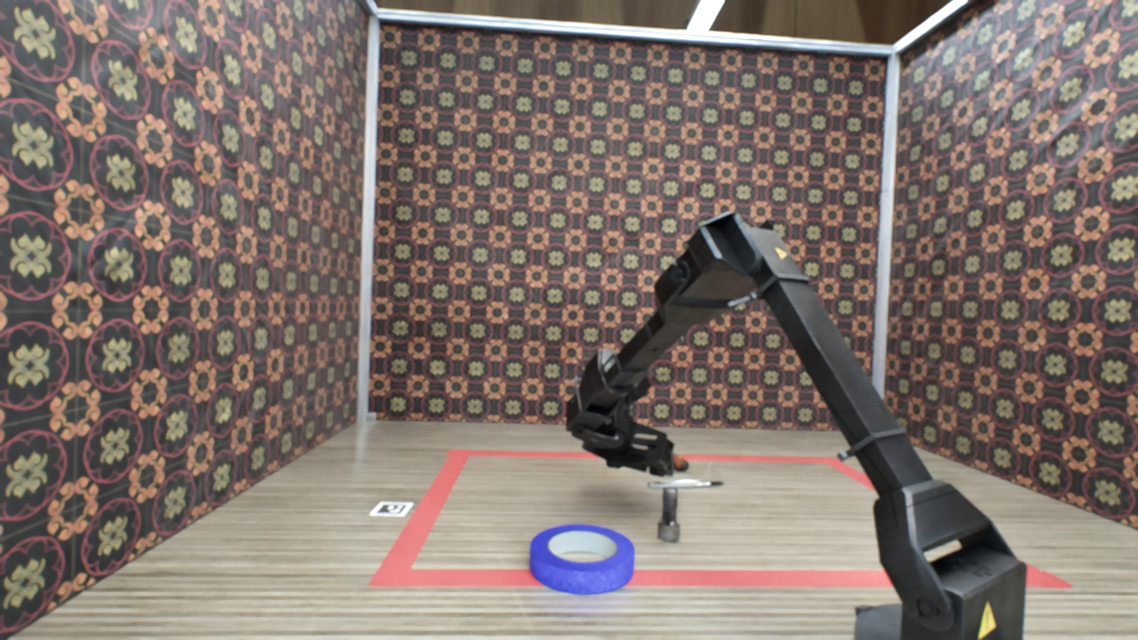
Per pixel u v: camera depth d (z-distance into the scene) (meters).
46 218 0.467
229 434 0.756
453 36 1.298
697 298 0.543
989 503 0.874
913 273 1.273
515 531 0.696
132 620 0.478
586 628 0.491
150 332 0.596
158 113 0.596
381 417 1.306
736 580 0.590
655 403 1.349
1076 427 0.876
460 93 1.302
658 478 0.937
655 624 0.502
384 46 1.288
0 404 0.433
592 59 1.321
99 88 0.517
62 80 0.478
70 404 0.498
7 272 0.435
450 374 1.315
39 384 0.466
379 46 1.288
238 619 0.485
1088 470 0.854
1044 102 0.953
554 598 0.540
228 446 0.755
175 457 0.645
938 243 1.196
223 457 0.744
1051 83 0.942
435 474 0.913
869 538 0.716
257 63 0.793
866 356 1.381
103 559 0.543
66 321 0.491
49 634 0.455
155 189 0.596
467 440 1.147
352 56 1.171
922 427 1.225
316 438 1.054
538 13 2.647
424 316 1.308
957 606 0.305
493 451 1.068
